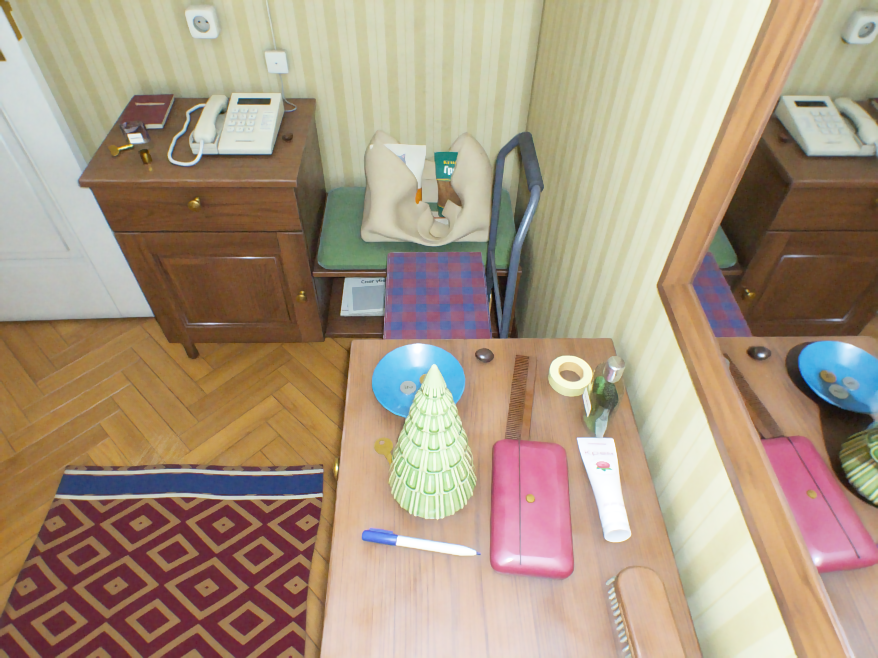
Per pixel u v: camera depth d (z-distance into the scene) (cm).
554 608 64.8
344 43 154.3
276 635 138.5
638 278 84.0
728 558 59.6
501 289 194.3
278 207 144.9
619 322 92.3
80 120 168.5
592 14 105.7
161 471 165.8
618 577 63.2
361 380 84.8
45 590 144.2
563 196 128.3
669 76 73.1
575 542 69.7
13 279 188.1
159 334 200.2
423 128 172.9
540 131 152.7
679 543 71.1
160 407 180.8
